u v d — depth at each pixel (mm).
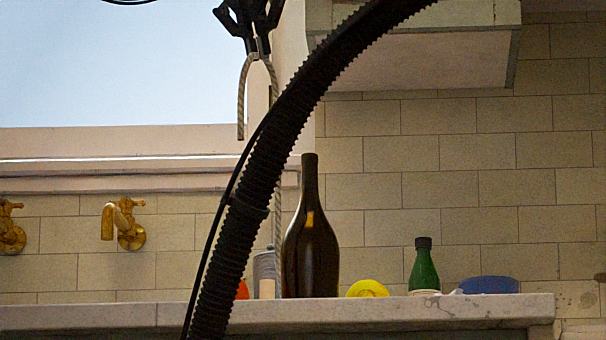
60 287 2941
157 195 2979
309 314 2280
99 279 2942
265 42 2500
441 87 2994
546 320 2282
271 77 2556
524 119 2994
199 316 1304
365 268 2932
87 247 2958
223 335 1313
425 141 2989
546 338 2302
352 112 3008
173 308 2289
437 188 2966
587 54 3022
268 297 2343
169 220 2966
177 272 2941
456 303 2278
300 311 2282
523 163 2972
